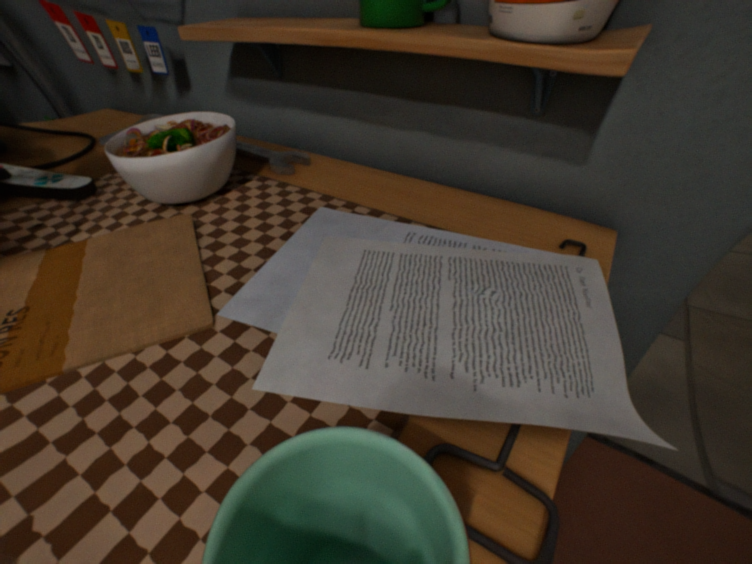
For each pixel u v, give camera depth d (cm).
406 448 13.1
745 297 159.4
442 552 12.2
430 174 56.0
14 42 94.6
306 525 16.7
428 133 52.6
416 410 27.0
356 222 46.7
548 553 19.7
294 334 32.8
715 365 133.3
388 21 38.1
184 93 76.2
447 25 41.0
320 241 43.8
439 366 29.8
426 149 54.1
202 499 22.8
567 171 45.4
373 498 16.1
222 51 64.6
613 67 28.7
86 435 26.1
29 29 94.9
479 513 21.9
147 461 24.6
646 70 36.2
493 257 40.2
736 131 36.0
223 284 38.4
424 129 52.6
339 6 49.1
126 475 23.9
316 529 17.7
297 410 27.5
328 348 31.6
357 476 15.3
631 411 27.9
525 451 24.7
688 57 34.9
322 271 39.4
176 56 71.4
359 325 33.4
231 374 30.0
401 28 38.7
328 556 19.8
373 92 53.8
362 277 38.5
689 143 37.4
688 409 120.4
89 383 29.5
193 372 30.2
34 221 49.7
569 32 30.0
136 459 24.7
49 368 30.2
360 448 13.8
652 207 42.0
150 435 26.0
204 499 22.8
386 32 37.1
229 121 53.3
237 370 30.3
